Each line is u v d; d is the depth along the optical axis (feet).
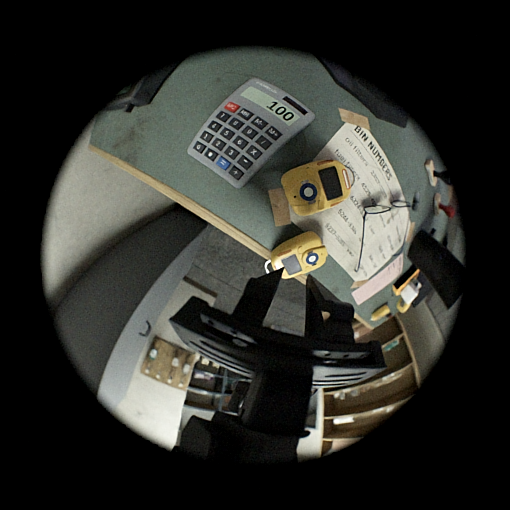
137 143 0.302
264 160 0.380
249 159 0.383
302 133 0.318
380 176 0.326
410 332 1.236
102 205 0.802
